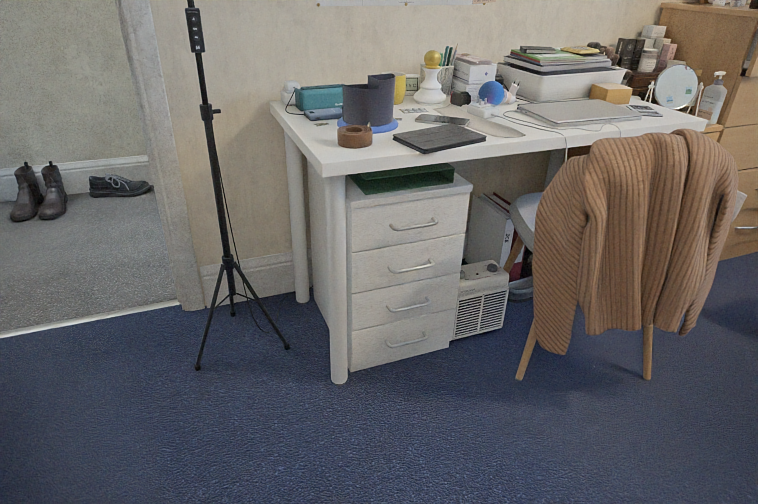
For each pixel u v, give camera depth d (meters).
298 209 1.730
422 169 1.388
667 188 1.150
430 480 1.289
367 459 1.340
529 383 1.594
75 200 2.701
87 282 2.032
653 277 1.265
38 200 2.628
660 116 1.551
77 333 1.759
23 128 2.563
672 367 1.670
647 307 1.299
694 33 1.913
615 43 2.036
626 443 1.401
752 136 1.946
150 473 1.290
